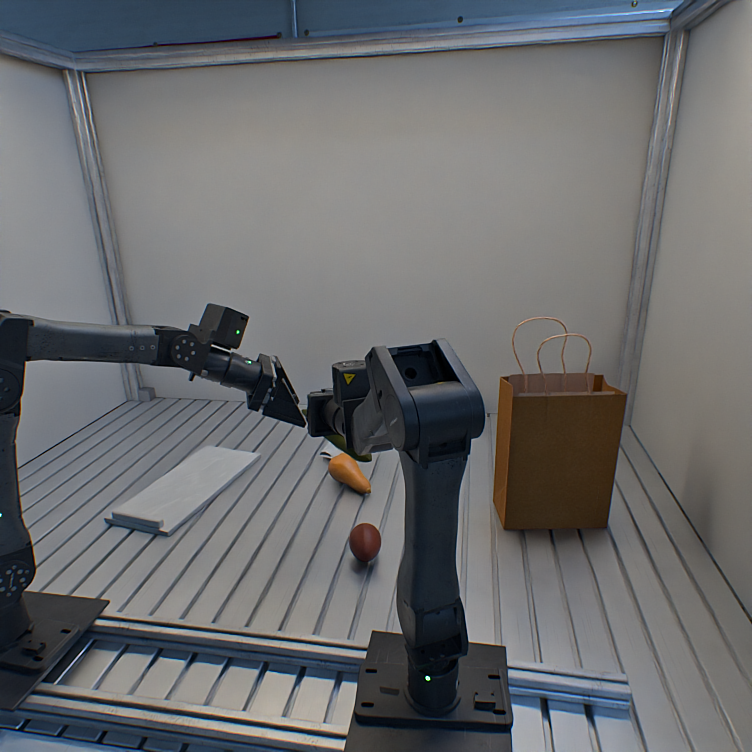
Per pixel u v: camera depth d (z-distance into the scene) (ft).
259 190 4.847
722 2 3.258
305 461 4.353
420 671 2.090
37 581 3.087
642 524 3.468
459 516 3.590
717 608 2.785
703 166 3.504
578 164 4.345
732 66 3.163
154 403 5.608
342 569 3.120
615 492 3.828
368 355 1.945
